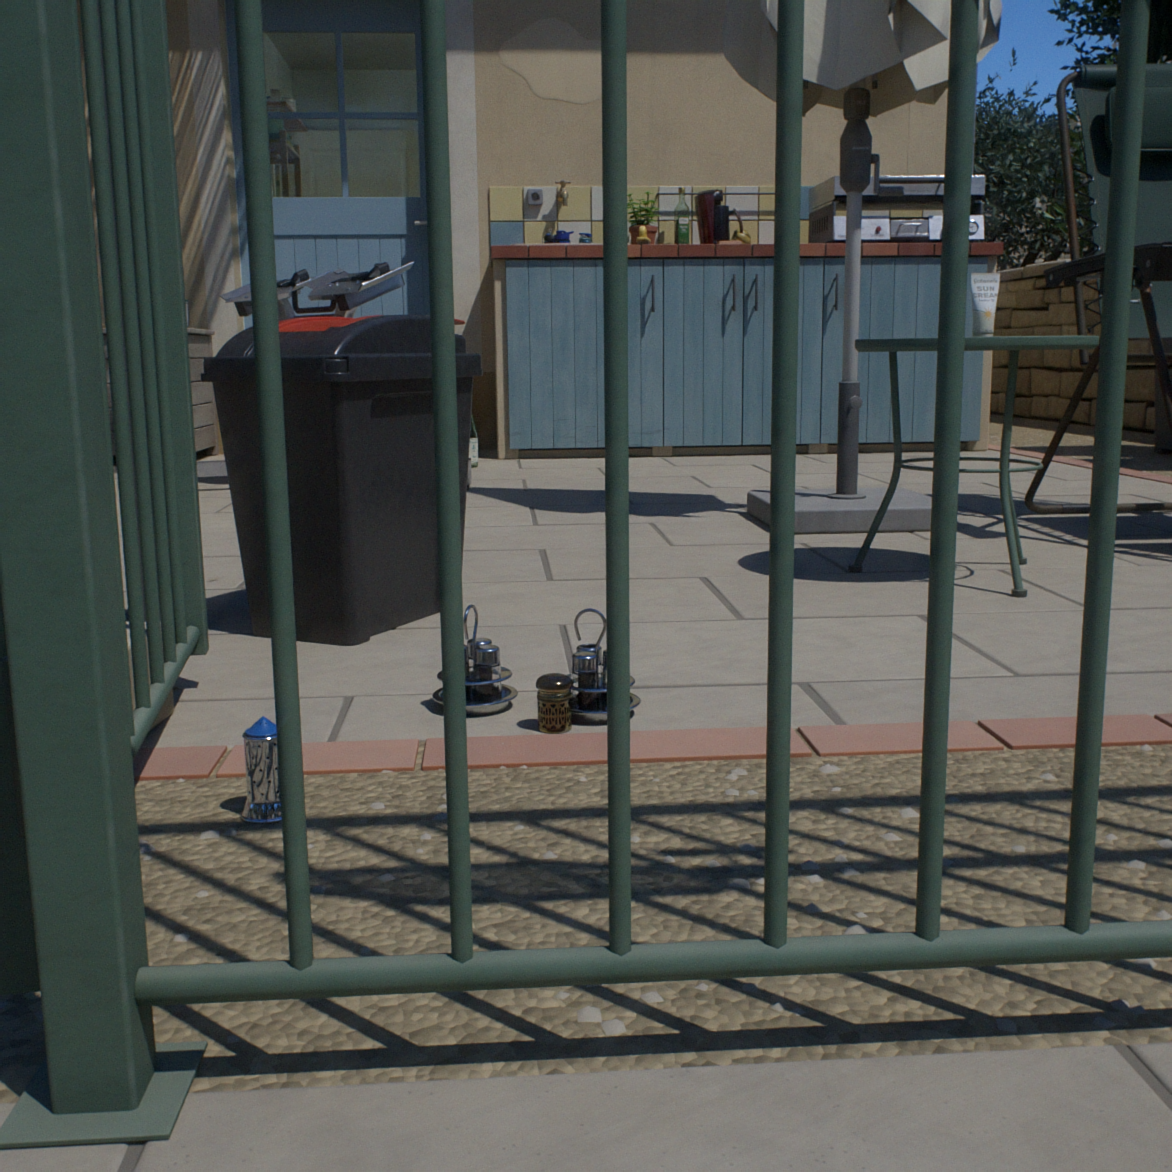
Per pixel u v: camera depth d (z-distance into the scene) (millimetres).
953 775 1323
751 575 2514
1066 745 1409
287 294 4066
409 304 5947
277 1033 835
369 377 1860
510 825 1198
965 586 2360
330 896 1045
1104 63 48167
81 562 680
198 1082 779
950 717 1525
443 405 697
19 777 700
